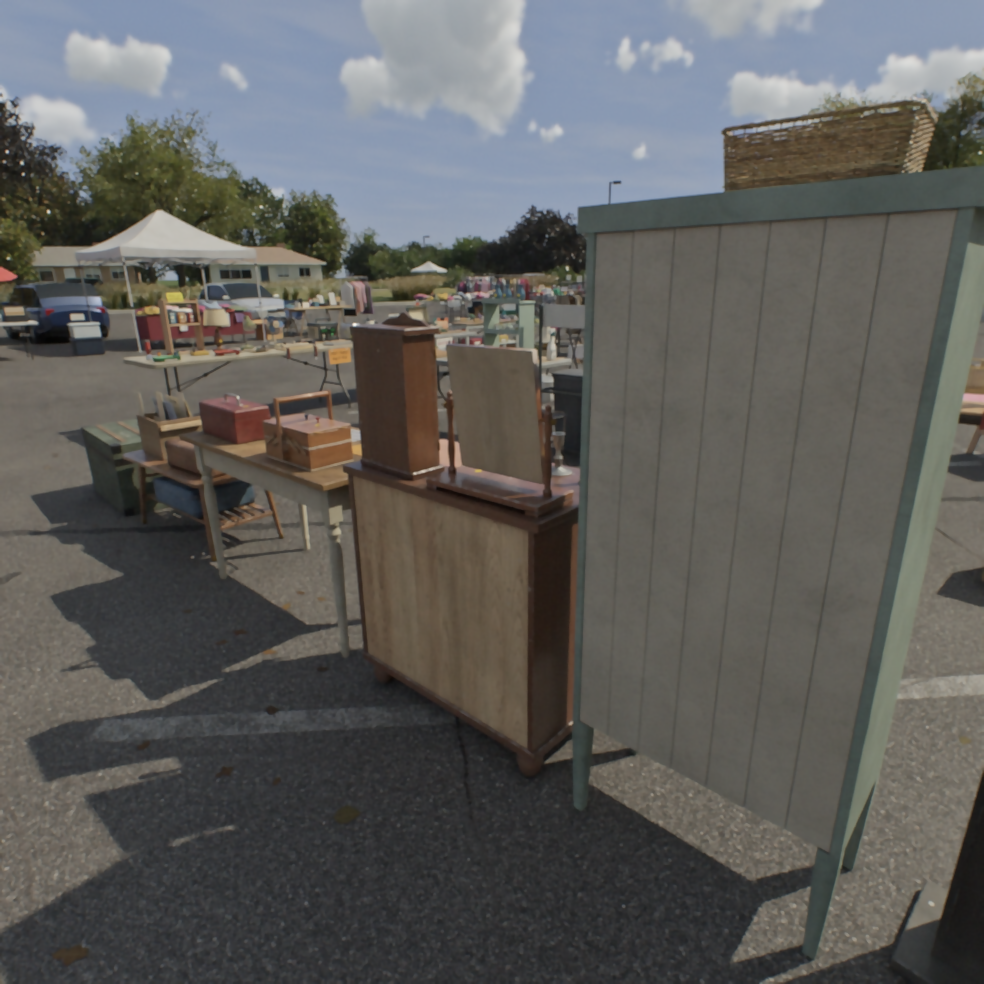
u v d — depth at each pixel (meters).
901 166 1.011
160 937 1.441
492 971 1.362
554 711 1.854
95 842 1.690
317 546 3.576
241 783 1.885
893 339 0.996
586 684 1.631
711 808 1.774
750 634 1.285
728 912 1.482
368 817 1.760
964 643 2.549
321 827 1.729
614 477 1.417
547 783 1.870
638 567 1.432
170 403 3.638
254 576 3.220
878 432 1.042
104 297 32.660
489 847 1.661
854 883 1.548
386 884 1.563
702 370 1.219
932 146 41.473
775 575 1.220
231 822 1.749
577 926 1.455
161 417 3.783
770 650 1.264
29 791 1.864
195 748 2.030
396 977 1.352
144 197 32.528
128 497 4.054
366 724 2.131
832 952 1.390
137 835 1.711
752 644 1.288
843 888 1.535
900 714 2.142
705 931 1.439
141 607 2.924
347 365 11.370
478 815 1.761
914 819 1.727
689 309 1.208
